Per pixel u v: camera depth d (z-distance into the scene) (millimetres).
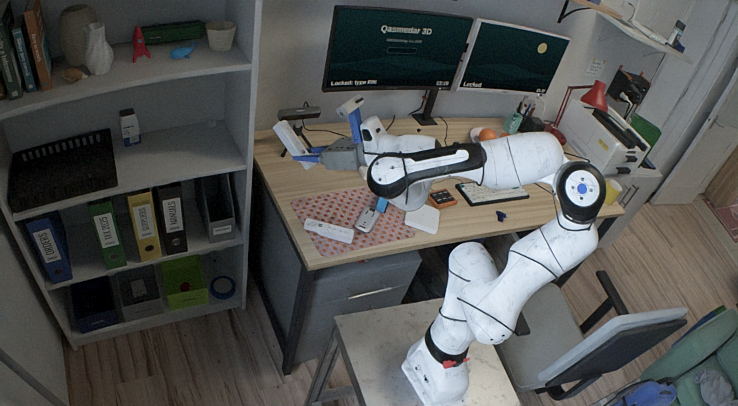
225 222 1641
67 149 1407
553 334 1589
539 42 1365
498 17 1394
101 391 1879
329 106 1650
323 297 1564
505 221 1486
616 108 1988
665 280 2492
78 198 1312
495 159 811
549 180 795
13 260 1404
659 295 2408
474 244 986
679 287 2479
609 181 1600
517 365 1520
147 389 1898
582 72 1713
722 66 1702
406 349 1283
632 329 1020
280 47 1369
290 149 1166
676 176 2635
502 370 1267
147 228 1525
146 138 1472
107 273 1636
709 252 2770
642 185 1949
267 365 1985
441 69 1427
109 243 1522
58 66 1094
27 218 1347
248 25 1033
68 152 1418
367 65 1356
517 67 1469
